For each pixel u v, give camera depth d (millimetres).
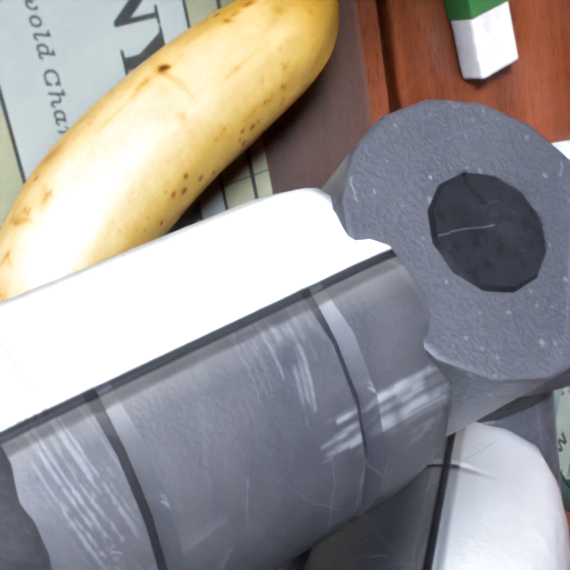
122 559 59
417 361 70
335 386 67
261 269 69
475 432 98
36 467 57
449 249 74
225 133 268
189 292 66
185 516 61
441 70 377
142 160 252
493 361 72
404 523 80
